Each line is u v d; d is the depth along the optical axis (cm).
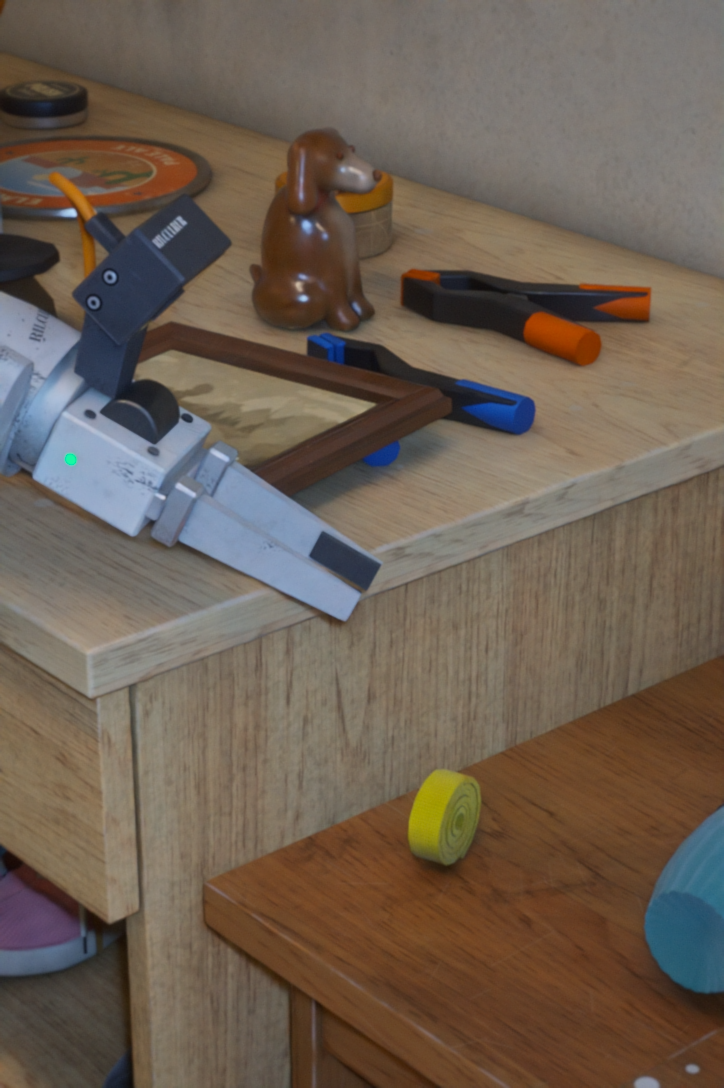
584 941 110.1
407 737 128.8
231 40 194.6
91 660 110.4
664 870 104.9
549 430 135.2
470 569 127.8
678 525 138.4
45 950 167.9
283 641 120.3
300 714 122.8
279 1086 131.0
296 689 122.0
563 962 108.6
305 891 113.9
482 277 153.6
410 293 153.2
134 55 205.5
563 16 165.3
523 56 169.4
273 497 112.2
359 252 163.4
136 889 119.3
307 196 146.0
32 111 194.3
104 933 171.3
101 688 111.3
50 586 116.5
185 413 112.6
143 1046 124.1
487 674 131.4
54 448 108.6
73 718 116.0
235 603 115.3
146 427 108.8
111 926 171.8
